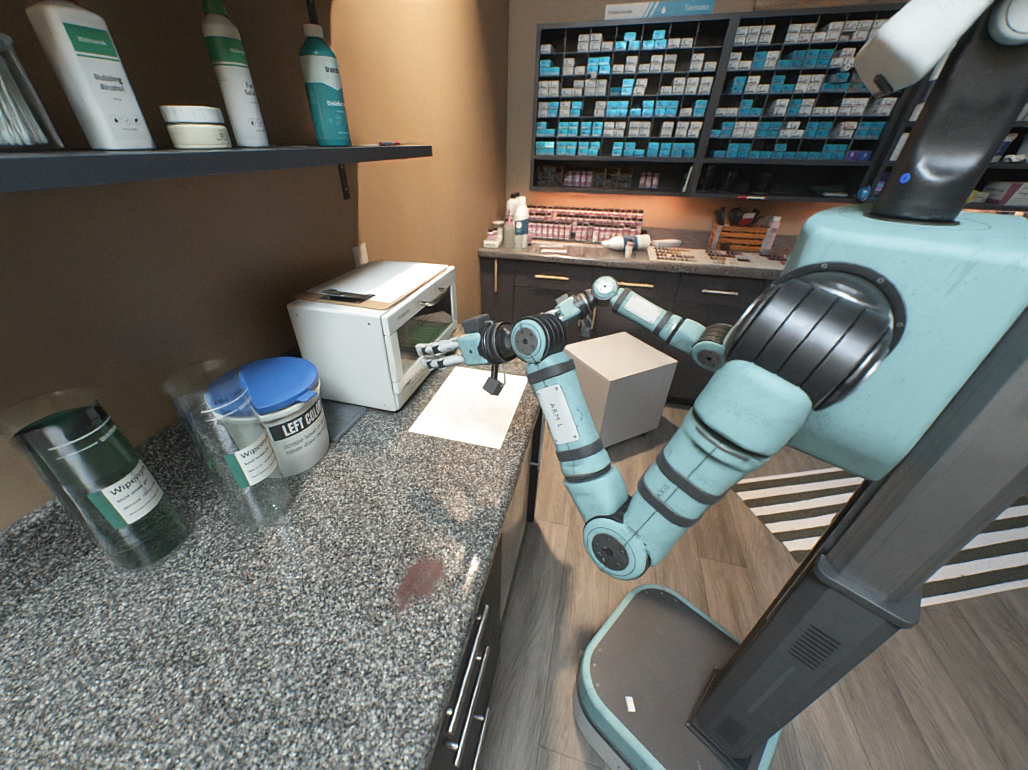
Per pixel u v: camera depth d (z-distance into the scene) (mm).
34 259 499
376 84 1113
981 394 398
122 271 593
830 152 1903
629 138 2253
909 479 467
